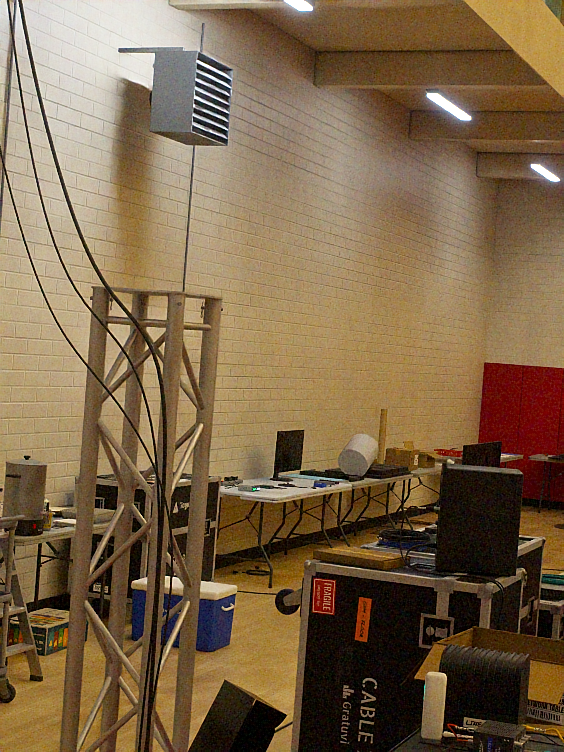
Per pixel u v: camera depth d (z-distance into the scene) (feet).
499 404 65.956
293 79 42.698
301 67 43.201
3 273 29.350
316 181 45.053
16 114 29.340
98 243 32.817
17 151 29.478
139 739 13.096
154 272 35.461
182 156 36.380
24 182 29.806
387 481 45.460
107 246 33.209
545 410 65.162
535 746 11.447
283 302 43.312
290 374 44.281
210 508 34.172
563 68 42.784
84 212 32.136
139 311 14.198
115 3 32.688
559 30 41.887
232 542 41.160
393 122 51.568
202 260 37.918
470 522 17.862
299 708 17.840
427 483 59.156
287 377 44.072
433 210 56.971
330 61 43.957
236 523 41.321
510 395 65.770
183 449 37.735
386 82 43.278
